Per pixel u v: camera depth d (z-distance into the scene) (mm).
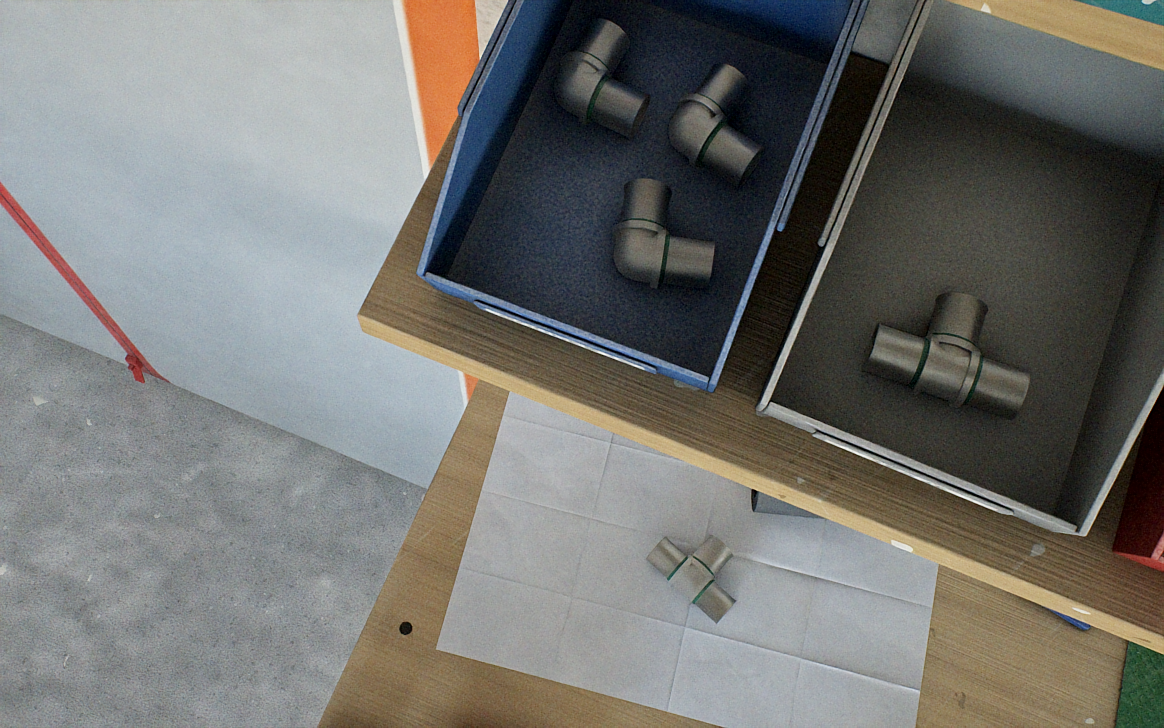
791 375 517
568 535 832
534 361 521
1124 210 546
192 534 1637
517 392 531
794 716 796
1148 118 519
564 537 831
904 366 499
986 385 495
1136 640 501
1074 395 516
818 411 512
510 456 850
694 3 564
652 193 520
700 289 529
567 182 545
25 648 1585
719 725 793
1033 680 807
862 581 826
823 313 526
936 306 514
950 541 499
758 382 520
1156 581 495
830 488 505
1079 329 526
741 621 815
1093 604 492
